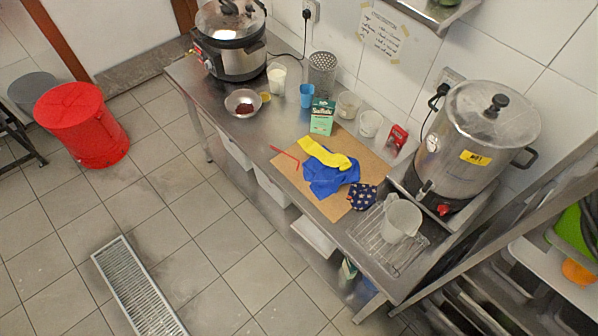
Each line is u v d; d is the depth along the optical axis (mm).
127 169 2300
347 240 1203
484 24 975
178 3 2503
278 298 1874
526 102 889
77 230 2058
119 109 2588
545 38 879
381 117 1412
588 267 747
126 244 2016
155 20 2479
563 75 897
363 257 1171
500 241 861
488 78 1060
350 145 1425
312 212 1259
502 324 1155
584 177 617
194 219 2115
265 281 1922
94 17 2187
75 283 1891
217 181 2267
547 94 954
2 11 1974
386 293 1115
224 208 2161
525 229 777
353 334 1785
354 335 1783
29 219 2089
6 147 2374
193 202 2178
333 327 1801
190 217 2122
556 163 1049
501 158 845
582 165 913
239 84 1610
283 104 1547
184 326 1787
